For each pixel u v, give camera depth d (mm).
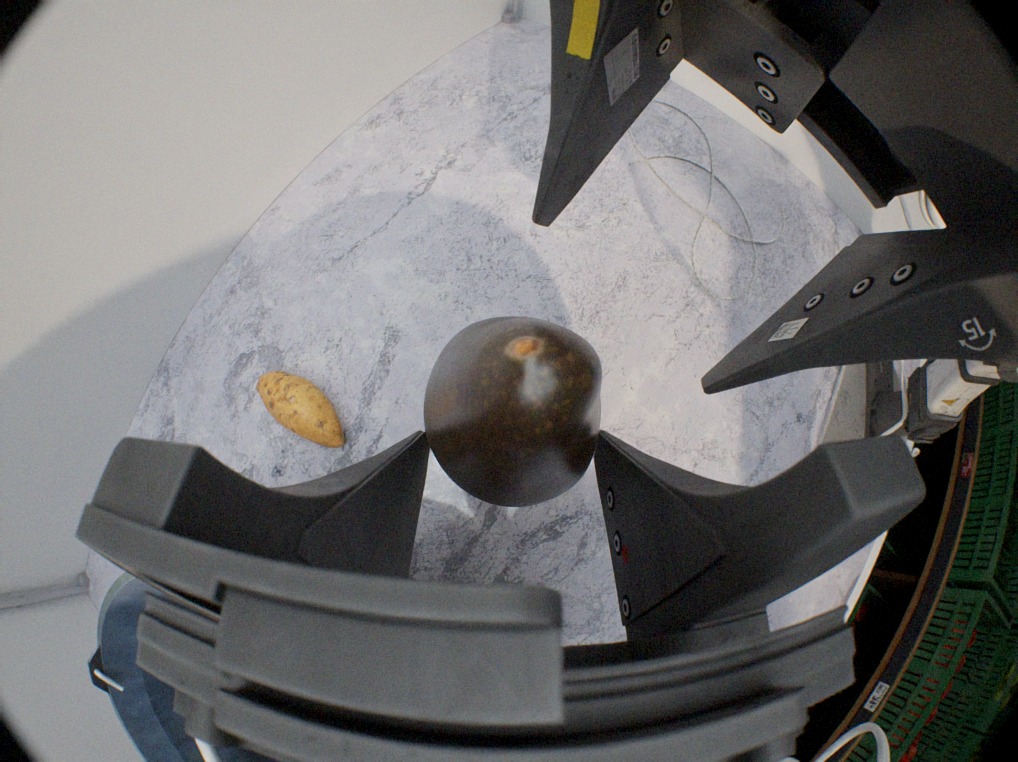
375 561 92
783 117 76
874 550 378
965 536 449
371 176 440
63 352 225
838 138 69
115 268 257
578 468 113
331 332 404
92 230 204
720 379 105
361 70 390
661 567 82
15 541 169
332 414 360
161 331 369
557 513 380
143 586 144
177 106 213
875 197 71
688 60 90
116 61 114
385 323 407
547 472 97
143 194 243
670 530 78
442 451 118
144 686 144
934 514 957
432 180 440
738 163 469
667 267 430
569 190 114
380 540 97
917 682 313
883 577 657
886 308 51
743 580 50
